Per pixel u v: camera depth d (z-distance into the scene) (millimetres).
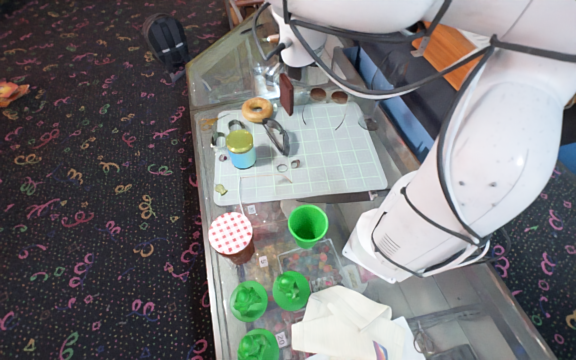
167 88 2423
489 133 180
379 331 511
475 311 603
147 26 2226
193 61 1032
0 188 1824
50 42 2836
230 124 825
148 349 1313
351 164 753
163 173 1900
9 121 2180
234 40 1178
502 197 184
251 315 539
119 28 3002
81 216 1710
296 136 811
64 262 1547
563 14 167
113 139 2077
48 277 1500
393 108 995
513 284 1492
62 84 2447
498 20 188
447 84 824
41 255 1569
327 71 246
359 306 530
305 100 951
